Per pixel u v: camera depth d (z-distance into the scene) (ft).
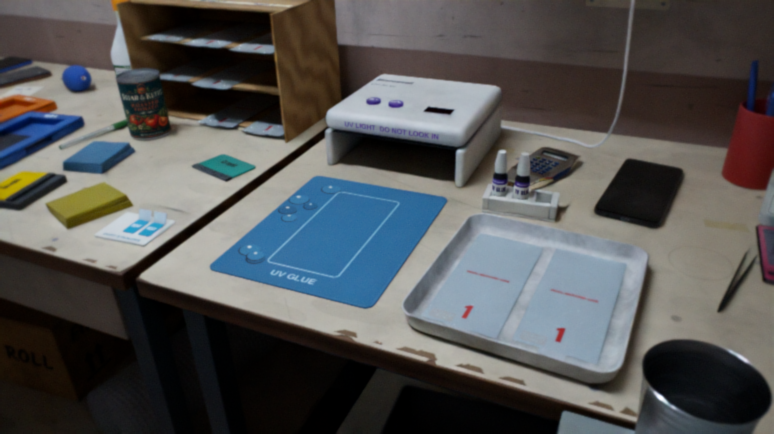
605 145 3.066
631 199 2.503
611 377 1.635
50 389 4.242
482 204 2.486
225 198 2.674
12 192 2.664
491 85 3.381
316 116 3.425
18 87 4.170
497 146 3.091
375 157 3.012
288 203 2.603
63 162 2.932
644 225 2.369
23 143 3.129
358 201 2.602
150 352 2.538
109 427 3.824
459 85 3.074
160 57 3.567
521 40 3.199
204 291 2.082
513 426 3.615
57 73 4.456
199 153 3.112
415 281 2.101
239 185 2.781
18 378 4.316
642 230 2.352
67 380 4.108
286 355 4.555
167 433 2.810
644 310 1.933
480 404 3.627
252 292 2.070
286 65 3.056
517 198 2.461
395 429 3.693
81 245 2.364
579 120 3.272
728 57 2.846
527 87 3.303
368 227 2.411
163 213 2.463
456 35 3.330
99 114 3.662
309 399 4.170
